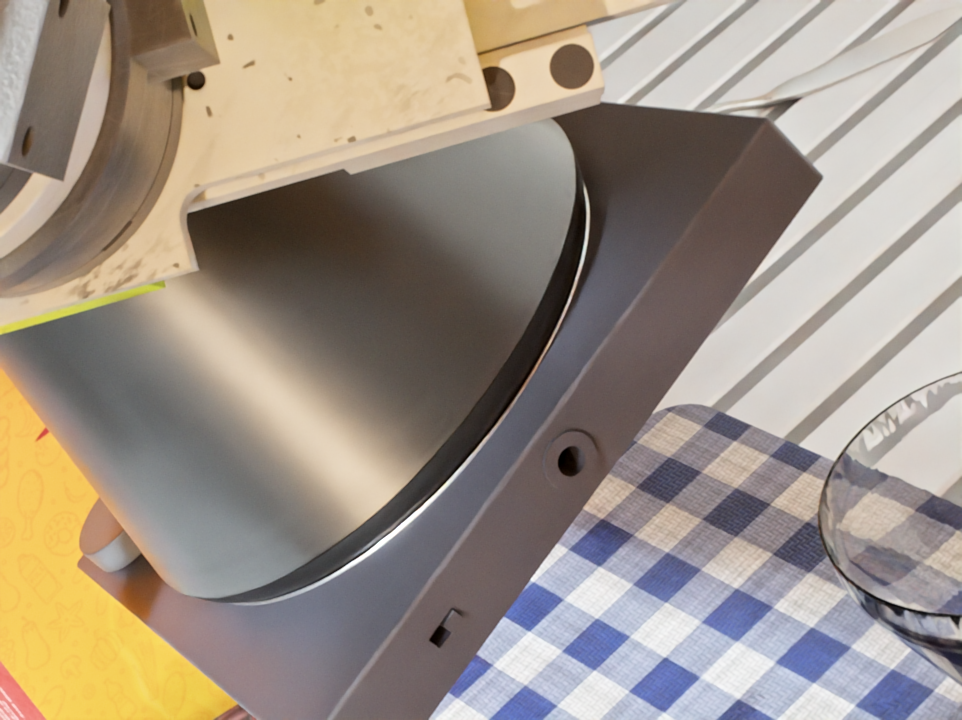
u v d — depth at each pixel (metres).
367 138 0.306
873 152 0.826
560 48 0.312
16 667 0.614
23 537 0.604
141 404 0.460
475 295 0.457
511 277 0.461
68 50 0.201
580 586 0.718
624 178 0.489
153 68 0.268
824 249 0.796
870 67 0.865
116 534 0.562
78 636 0.626
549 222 0.470
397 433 0.457
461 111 0.305
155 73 0.272
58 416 0.479
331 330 0.449
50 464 0.604
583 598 0.714
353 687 0.450
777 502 0.709
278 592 0.487
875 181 0.821
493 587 0.458
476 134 0.339
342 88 0.304
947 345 0.733
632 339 0.456
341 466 0.459
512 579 0.459
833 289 0.778
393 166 0.454
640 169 0.485
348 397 0.453
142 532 0.497
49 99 0.199
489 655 0.713
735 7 0.940
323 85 0.305
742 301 0.803
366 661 0.451
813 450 0.723
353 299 0.449
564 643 0.703
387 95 0.304
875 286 0.770
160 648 0.648
